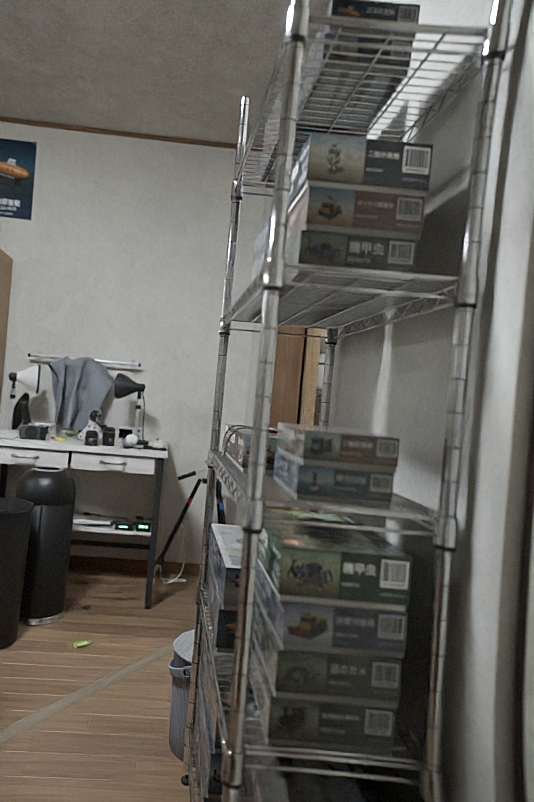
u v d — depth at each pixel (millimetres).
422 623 1049
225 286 1629
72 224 3379
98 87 2916
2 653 2279
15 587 2327
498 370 876
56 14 2387
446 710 953
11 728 1802
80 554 3390
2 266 3165
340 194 989
